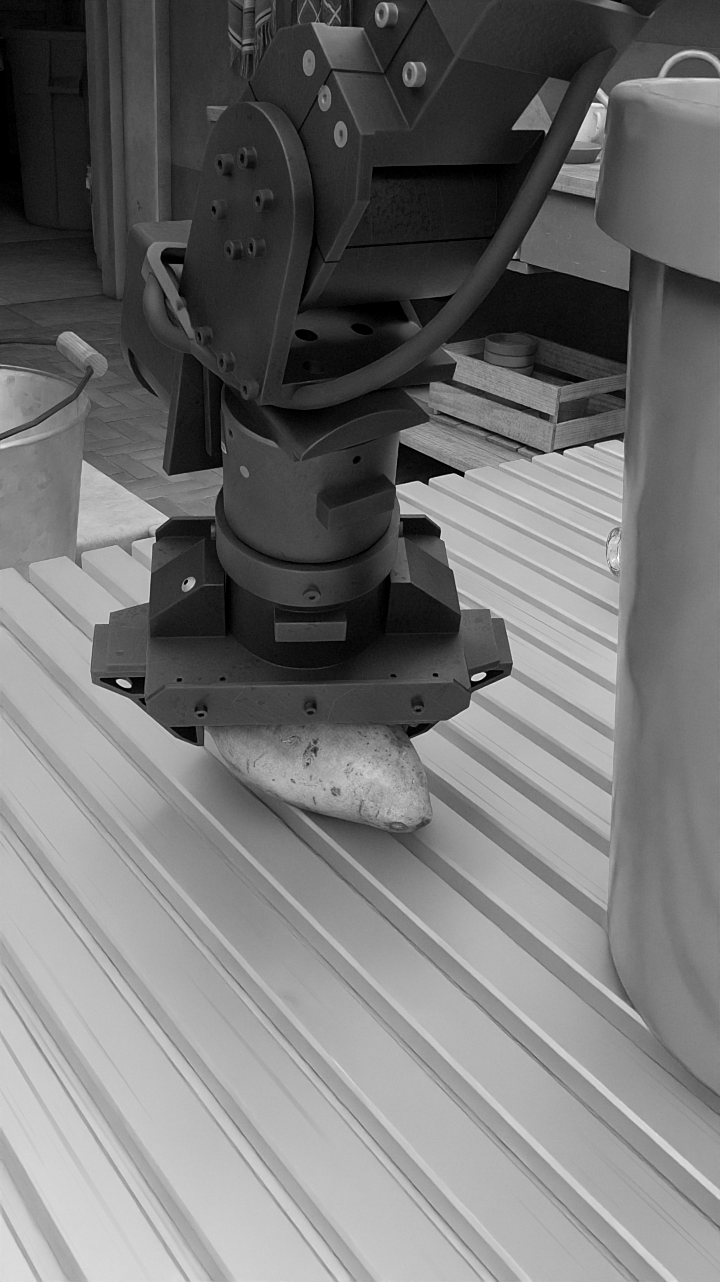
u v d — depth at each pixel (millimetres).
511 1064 384
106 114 4257
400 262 334
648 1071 384
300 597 409
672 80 357
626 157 288
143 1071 374
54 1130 352
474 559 727
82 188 5664
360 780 463
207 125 3950
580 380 2933
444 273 347
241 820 490
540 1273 320
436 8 277
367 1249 324
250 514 395
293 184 308
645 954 383
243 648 444
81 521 1354
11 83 7711
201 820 497
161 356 412
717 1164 353
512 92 298
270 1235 326
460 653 448
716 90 377
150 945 423
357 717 436
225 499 408
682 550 312
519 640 639
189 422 416
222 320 355
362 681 424
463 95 292
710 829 332
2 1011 392
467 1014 402
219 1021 394
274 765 478
